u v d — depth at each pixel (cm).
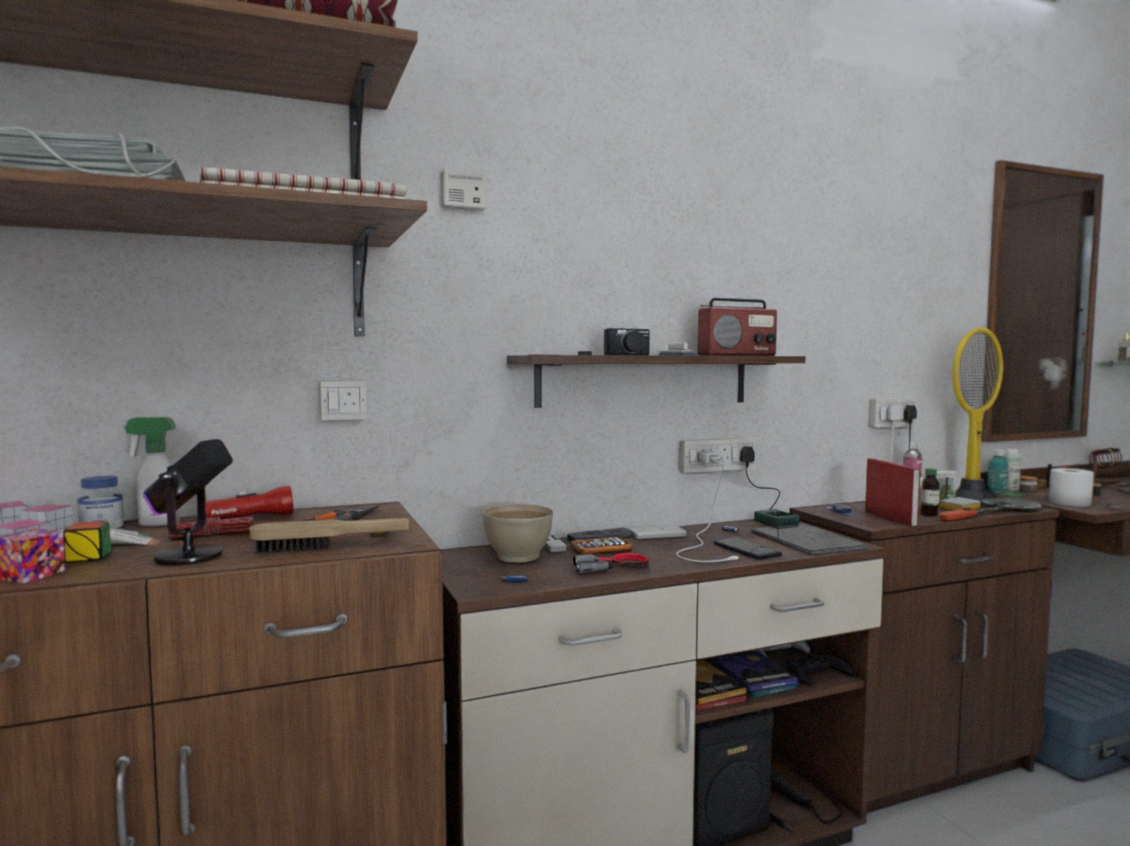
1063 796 204.5
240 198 113.1
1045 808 199.1
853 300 213.9
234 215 126.7
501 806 141.7
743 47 193.2
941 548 192.0
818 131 204.3
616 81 180.6
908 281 221.2
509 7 169.1
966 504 205.2
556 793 146.0
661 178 187.4
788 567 162.8
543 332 178.9
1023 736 210.6
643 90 183.5
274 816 118.5
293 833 119.8
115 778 109.4
